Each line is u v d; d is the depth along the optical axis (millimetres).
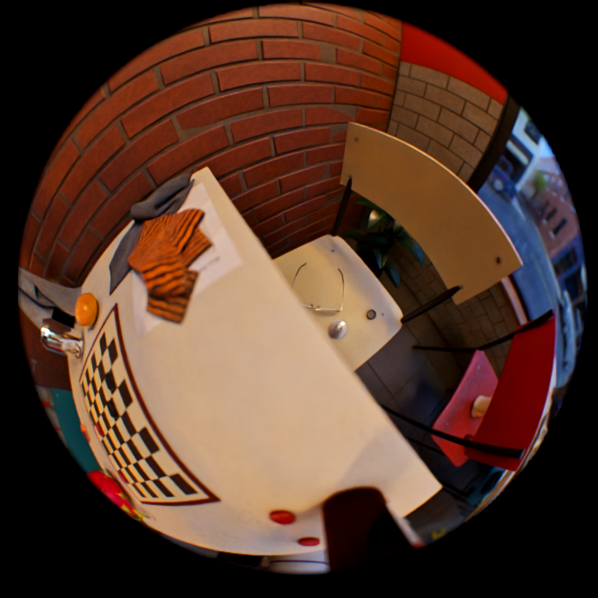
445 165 334
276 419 103
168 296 140
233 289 148
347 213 841
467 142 192
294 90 207
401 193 261
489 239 129
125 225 237
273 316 137
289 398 111
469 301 522
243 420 102
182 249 158
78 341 95
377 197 319
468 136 171
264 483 74
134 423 79
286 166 425
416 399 659
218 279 152
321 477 77
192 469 71
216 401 108
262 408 107
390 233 597
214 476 72
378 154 234
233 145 286
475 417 234
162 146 174
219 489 63
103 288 158
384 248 579
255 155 341
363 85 218
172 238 156
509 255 99
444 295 257
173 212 195
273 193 490
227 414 104
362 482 70
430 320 836
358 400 107
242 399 110
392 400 678
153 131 130
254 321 136
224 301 143
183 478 59
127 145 107
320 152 433
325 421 102
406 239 514
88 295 116
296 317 136
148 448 68
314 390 113
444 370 702
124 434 65
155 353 122
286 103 238
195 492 51
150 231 171
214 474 73
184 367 118
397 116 335
